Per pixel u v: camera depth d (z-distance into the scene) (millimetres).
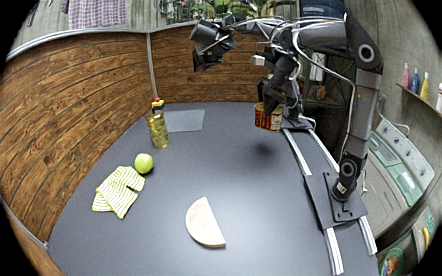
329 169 448
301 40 296
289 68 394
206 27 333
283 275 191
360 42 151
